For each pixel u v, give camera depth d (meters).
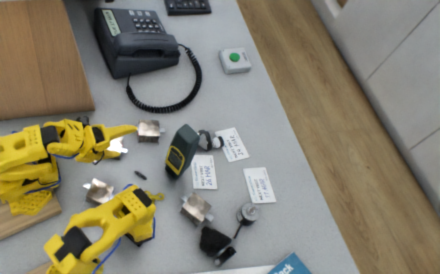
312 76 2.030
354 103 1.956
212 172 0.855
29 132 0.646
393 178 1.753
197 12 1.103
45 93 0.834
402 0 1.687
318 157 1.782
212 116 0.935
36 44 0.712
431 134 1.627
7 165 0.634
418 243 1.607
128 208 0.555
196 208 0.779
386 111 1.824
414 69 1.663
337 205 1.667
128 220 0.548
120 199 0.561
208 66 1.015
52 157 0.713
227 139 0.902
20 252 0.742
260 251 0.775
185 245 0.770
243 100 0.966
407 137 1.731
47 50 0.729
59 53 0.741
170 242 0.771
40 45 0.715
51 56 0.744
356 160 1.788
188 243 0.772
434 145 1.613
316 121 1.885
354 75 2.045
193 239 0.777
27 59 0.740
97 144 0.670
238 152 0.886
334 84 2.011
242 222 0.785
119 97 0.945
